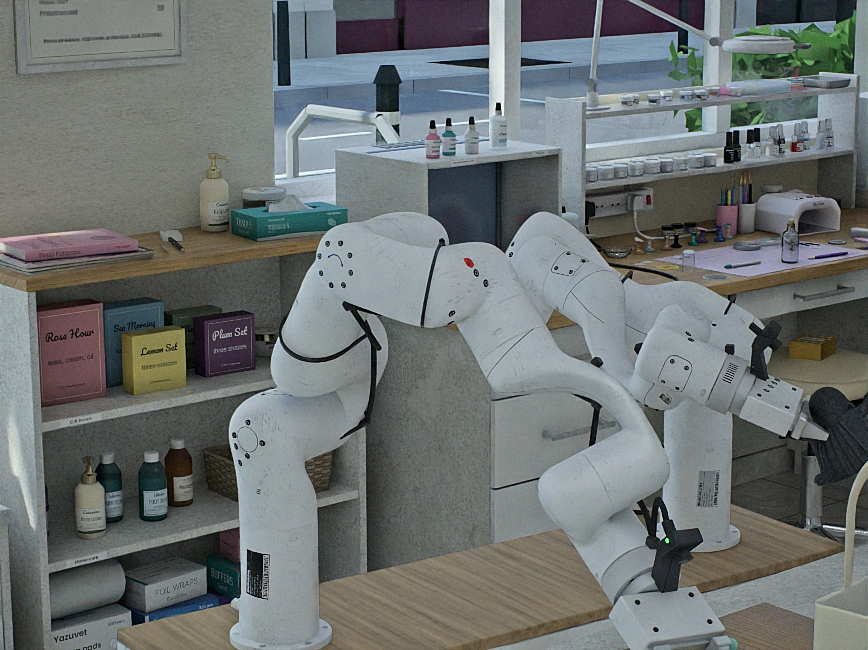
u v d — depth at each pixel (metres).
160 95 4.185
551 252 2.784
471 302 2.134
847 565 1.924
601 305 2.724
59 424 3.815
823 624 1.881
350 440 4.314
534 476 4.227
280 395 2.401
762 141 5.518
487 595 2.629
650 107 4.928
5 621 3.765
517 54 4.900
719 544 2.800
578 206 4.834
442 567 2.737
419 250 2.131
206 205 4.193
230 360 4.161
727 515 2.826
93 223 4.132
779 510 5.349
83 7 4.022
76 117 4.067
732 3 5.361
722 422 2.782
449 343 4.205
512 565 2.744
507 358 2.138
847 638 1.867
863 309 5.400
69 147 4.068
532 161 4.519
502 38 4.869
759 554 2.786
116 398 3.969
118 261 3.874
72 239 3.914
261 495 2.396
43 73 4.003
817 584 2.582
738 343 2.784
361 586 2.664
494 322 2.146
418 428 4.327
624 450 2.113
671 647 2.072
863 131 5.485
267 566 2.414
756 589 2.564
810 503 4.805
